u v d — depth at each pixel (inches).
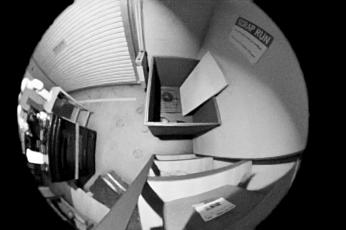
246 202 2.92
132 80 58.61
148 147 47.68
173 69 40.93
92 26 15.52
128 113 54.06
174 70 41.57
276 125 6.38
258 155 9.68
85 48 25.24
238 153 16.06
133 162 43.94
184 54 40.73
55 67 22.92
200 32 26.34
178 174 20.41
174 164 25.84
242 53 12.38
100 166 40.39
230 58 17.52
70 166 25.29
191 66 38.17
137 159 44.77
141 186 7.52
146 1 12.15
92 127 48.73
